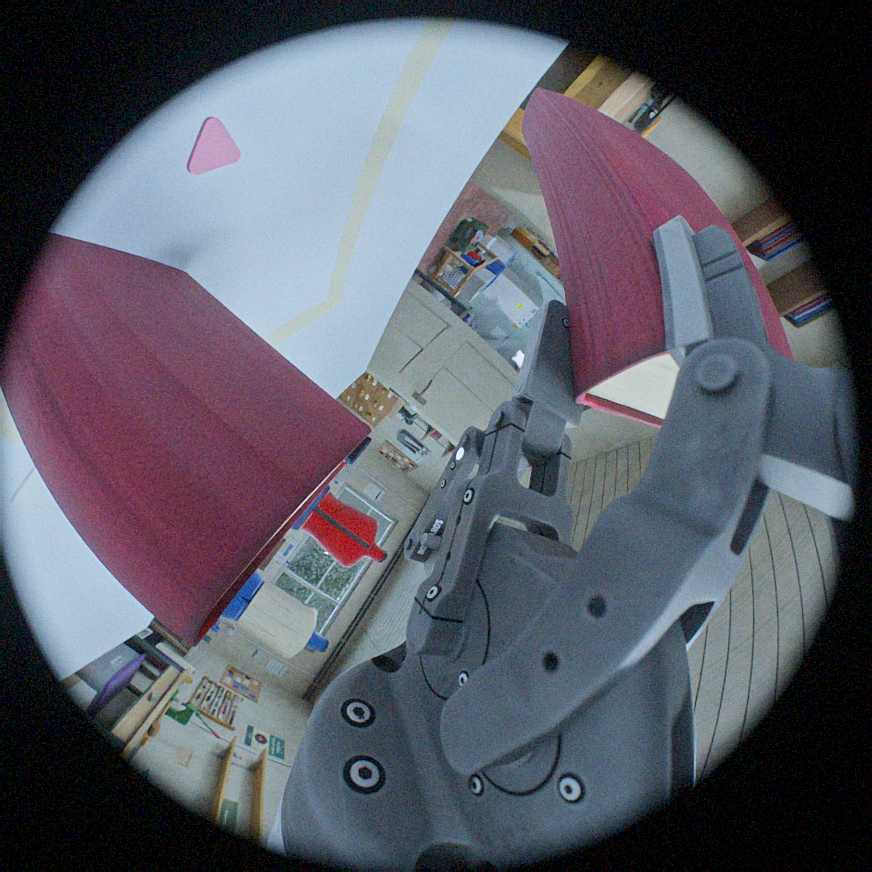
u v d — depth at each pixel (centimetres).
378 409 222.4
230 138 7.0
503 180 84.5
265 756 96.6
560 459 6.5
